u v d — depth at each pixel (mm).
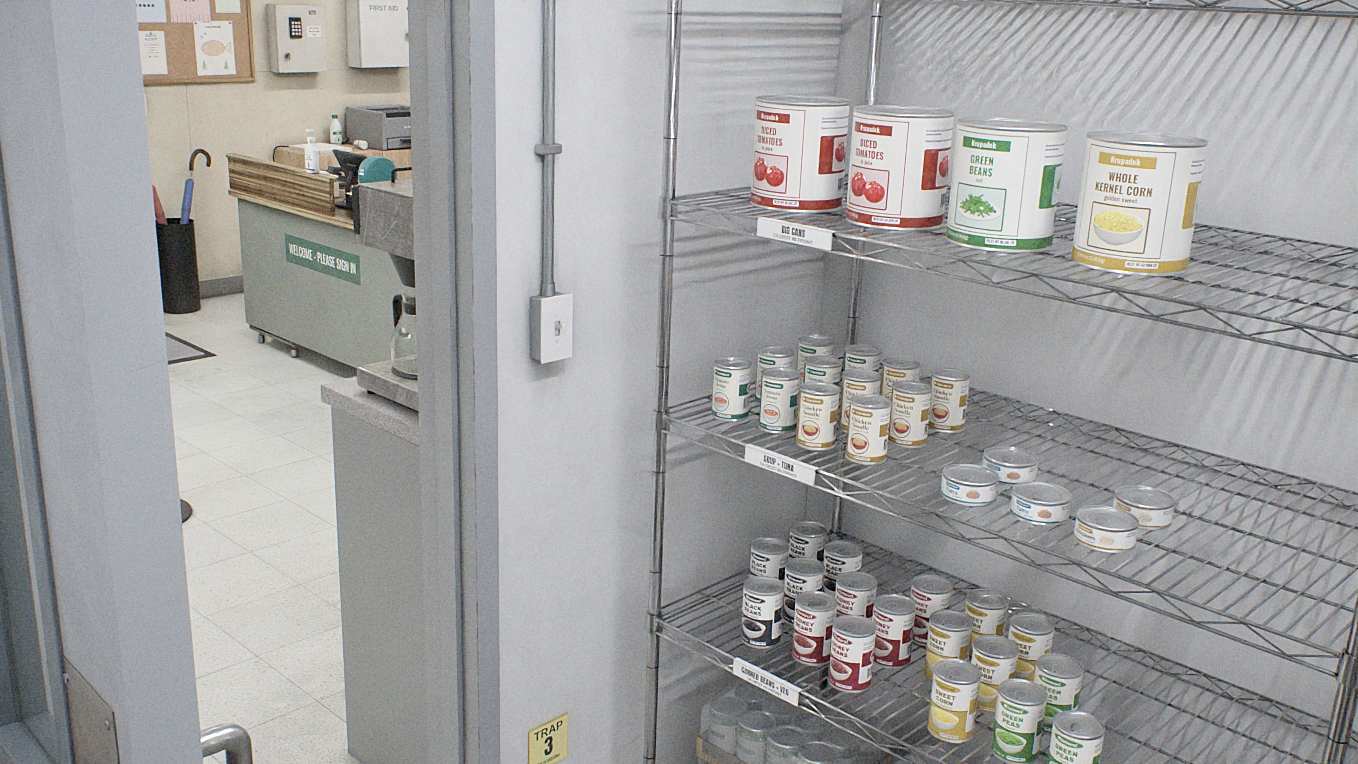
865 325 2724
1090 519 1830
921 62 2504
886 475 2763
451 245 2084
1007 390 2512
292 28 6994
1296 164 2059
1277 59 2048
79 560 811
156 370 754
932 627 2223
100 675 823
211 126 6910
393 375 2686
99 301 721
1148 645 2407
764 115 2099
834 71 2640
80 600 826
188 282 6752
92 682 840
